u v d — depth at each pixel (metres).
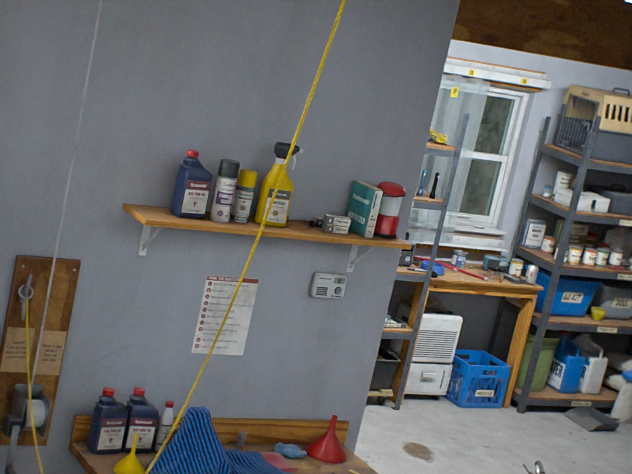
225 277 5.073
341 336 5.370
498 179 9.539
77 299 4.843
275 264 5.153
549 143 9.583
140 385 5.044
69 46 4.584
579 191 9.147
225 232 4.795
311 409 5.401
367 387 5.490
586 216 9.235
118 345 4.961
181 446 4.881
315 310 5.285
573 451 8.923
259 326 5.196
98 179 4.756
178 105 4.810
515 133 9.491
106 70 4.662
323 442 5.295
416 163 5.304
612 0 5.501
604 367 9.799
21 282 4.713
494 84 9.251
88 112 4.675
